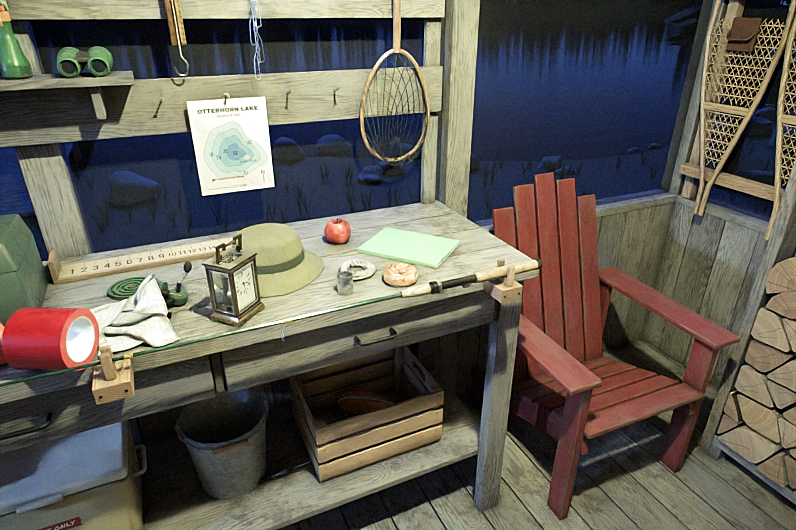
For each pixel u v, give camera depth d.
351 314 1.162
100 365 0.965
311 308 1.145
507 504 1.763
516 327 1.449
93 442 1.338
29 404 0.966
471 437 1.707
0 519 1.183
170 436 1.725
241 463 1.441
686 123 2.214
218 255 1.024
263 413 1.471
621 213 2.214
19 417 0.968
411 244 1.430
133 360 0.992
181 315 1.118
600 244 2.236
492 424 1.575
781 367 1.654
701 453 1.966
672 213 2.356
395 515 1.723
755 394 1.753
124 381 0.924
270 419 1.779
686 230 2.308
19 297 1.044
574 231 1.971
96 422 1.035
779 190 1.866
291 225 1.580
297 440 1.694
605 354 2.526
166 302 1.121
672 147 2.294
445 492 1.806
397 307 1.208
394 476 1.565
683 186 2.279
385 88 1.515
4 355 0.892
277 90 1.392
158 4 1.207
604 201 2.238
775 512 1.737
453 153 1.748
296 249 1.258
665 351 2.531
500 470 1.687
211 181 1.387
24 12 1.114
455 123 1.706
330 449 1.494
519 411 1.881
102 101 1.173
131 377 0.950
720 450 1.917
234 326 1.078
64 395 0.987
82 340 0.977
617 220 2.221
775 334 1.648
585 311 2.039
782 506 1.758
